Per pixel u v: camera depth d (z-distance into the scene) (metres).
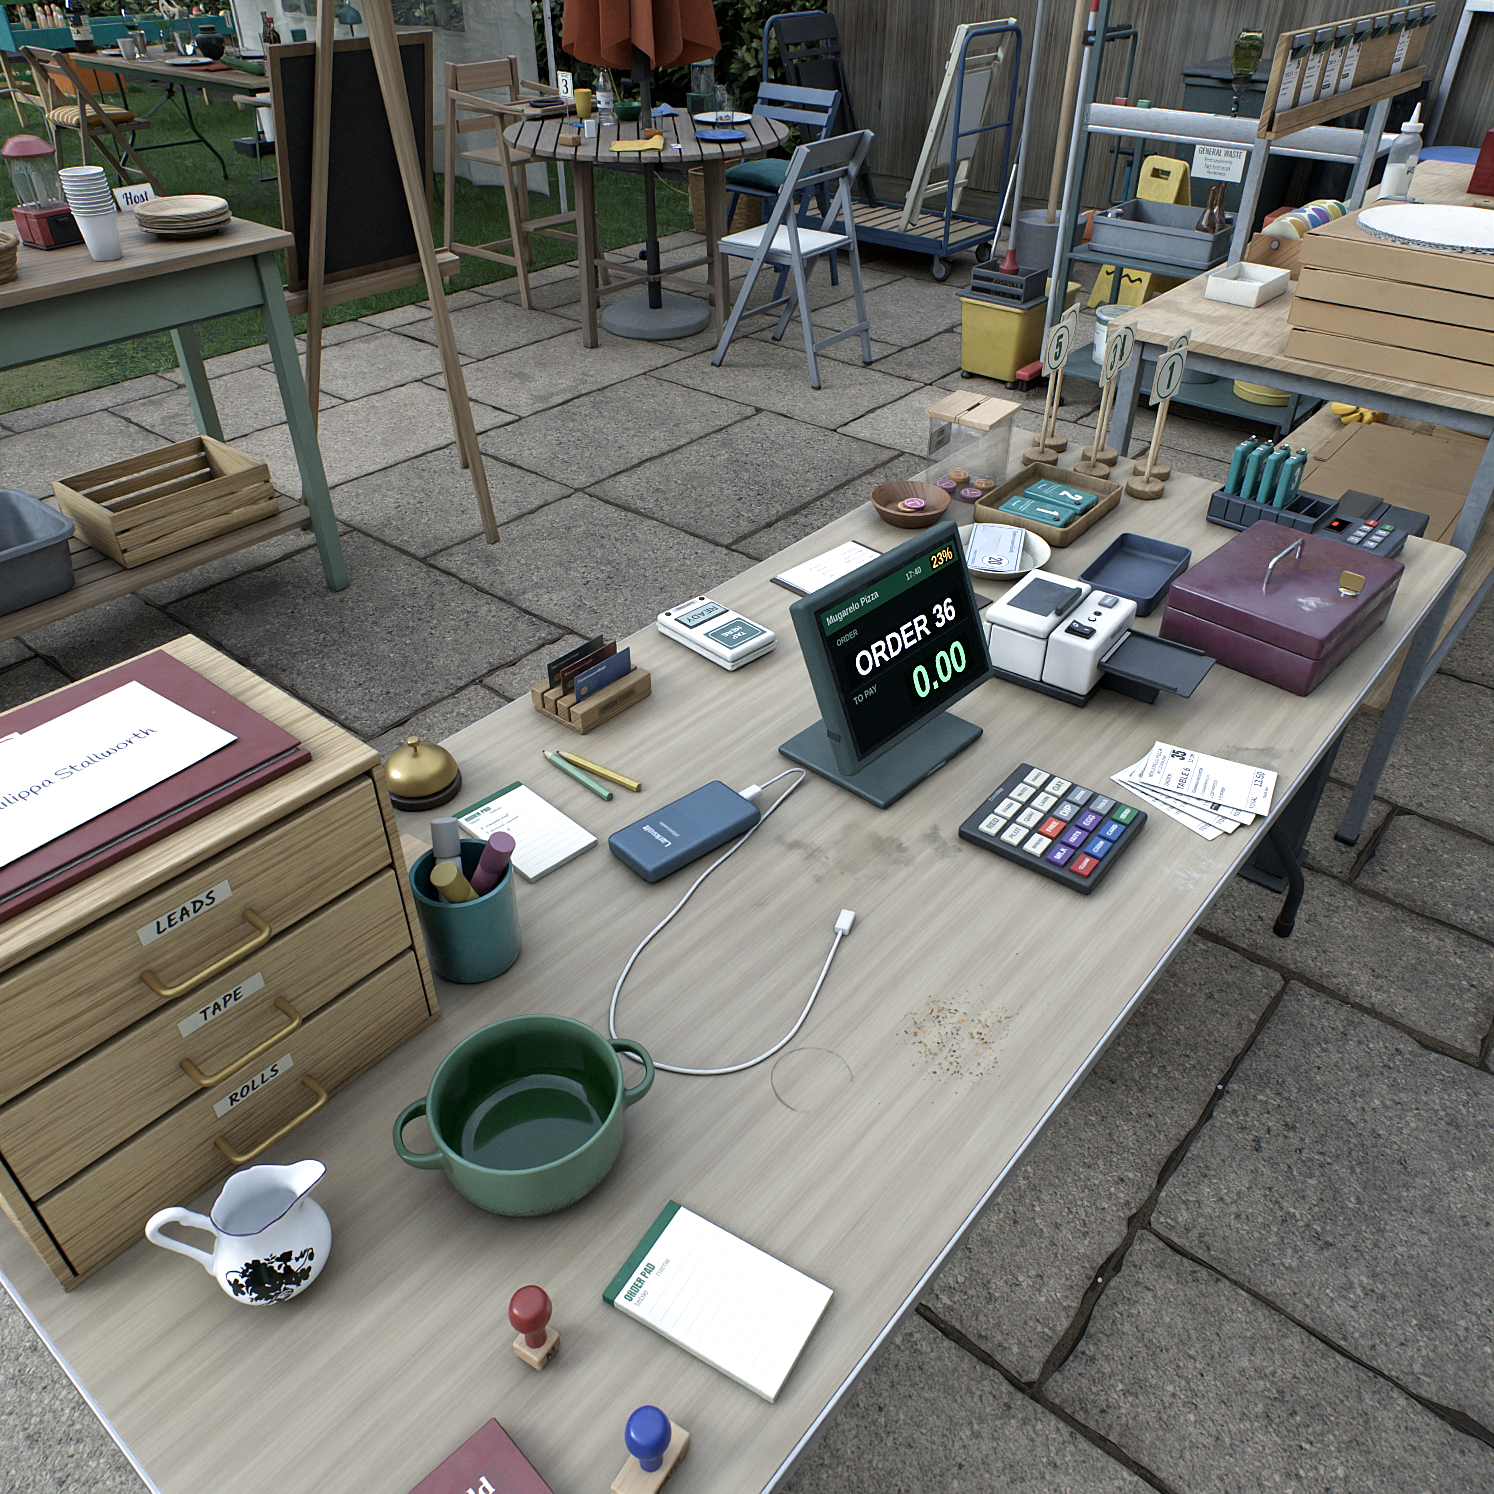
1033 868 1.110
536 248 5.933
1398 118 4.758
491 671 2.797
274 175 7.457
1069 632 1.312
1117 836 1.129
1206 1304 1.549
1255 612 1.355
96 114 6.268
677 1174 0.855
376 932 0.874
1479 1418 1.436
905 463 3.796
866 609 1.140
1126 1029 1.922
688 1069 0.926
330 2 2.641
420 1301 0.778
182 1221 0.724
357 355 4.648
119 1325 0.764
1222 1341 1.510
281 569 3.201
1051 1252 1.608
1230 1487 1.373
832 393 4.313
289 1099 0.870
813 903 1.082
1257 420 3.758
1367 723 2.624
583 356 4.644
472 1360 0.747
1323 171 4.963
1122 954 1.031
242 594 3.088
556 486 3.644
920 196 5.409
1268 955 2.056
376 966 0.888
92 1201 0.766
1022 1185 1.691
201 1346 0.754
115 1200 0.780
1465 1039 1.906
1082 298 5.308
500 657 2.839
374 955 0.881
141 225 2.542
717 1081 0.921
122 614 3.002
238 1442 0.707
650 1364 0.745
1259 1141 1.751
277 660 2.826
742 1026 0.965
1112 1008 0.982
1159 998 1.976
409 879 0.966
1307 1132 1.764
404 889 0.882
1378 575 1.427
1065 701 1.350
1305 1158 1.728
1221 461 3.824
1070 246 3.889
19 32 8.196
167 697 0.843
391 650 2.864
